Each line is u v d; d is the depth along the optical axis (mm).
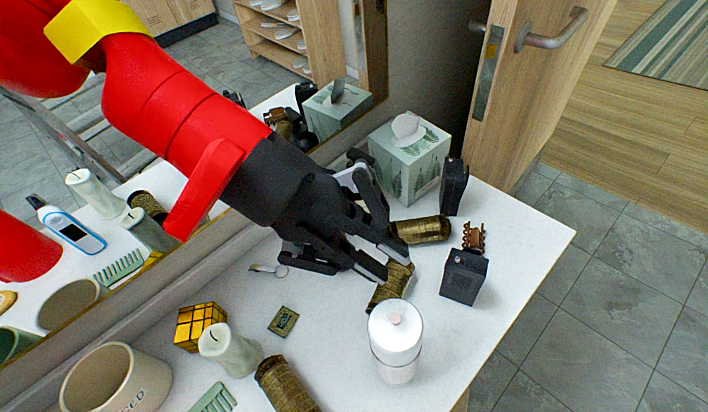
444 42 798
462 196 690
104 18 220
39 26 219
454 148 1195
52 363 498
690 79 2026
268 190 255
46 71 232
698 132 1763
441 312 544
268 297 591
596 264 1366
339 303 571
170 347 552
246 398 493
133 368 442
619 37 2407
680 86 2004
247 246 646
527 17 559
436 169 667
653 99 1959
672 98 1946
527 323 1248
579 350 1176
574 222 1499
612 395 1089
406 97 804
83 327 502
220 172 205
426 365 497
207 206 220
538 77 826
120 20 229
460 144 1217
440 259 605
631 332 1198
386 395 478
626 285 1302
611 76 2137
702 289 1271
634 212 1501
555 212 1542
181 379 519
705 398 1070
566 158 1743
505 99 694
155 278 548
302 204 287
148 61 235
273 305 581
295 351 528
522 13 532
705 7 2504
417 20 685
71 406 430
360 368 503
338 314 559
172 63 249
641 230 1443
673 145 1725
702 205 1492
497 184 1103
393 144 626
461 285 504
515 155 1104
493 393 1119
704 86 1973
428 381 483
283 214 294
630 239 1421
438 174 686
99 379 485
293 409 437
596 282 1320
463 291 515
